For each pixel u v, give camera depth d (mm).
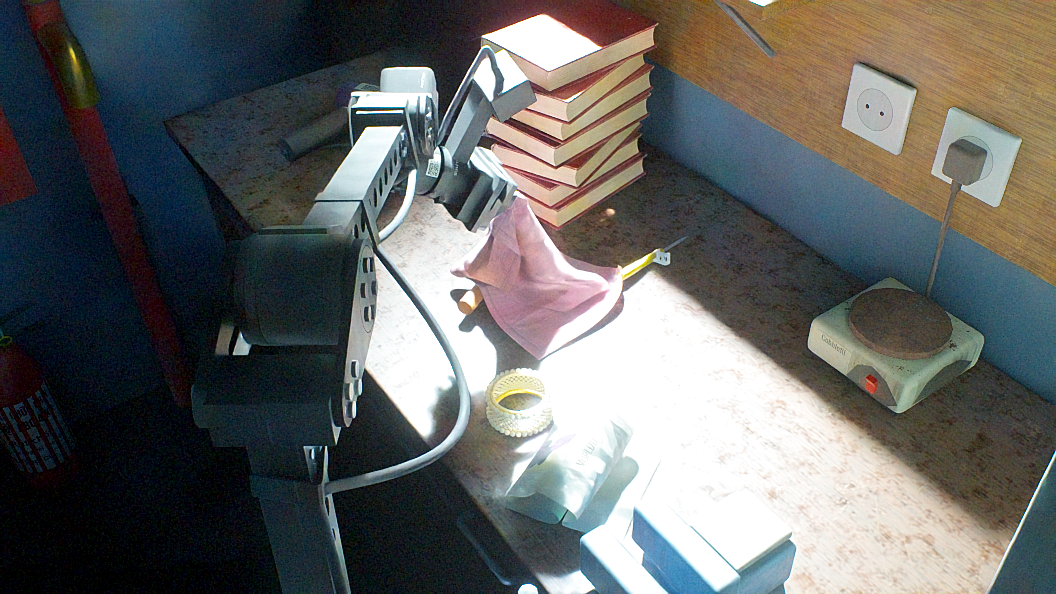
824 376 1134
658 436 1073
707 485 1019
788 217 1355
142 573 1972
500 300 1243
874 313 1110
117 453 2217
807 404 1102
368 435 1941
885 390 1067
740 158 1390
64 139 1926
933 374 1061
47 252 2030
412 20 2108
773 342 1180
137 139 2012
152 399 2344
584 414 1101
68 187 1982
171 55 1959
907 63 1071
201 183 2150
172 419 2292
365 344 589
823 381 1128
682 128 1474
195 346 2374
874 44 1098
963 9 989
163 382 2376
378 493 1830
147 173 2064
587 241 1345
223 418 525
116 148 1996
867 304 1122
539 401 1118
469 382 1145
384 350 1192
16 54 1793
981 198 1048
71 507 2105
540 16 1330
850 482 1016
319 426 526
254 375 540
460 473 1042
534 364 1165
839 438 1062
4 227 1950
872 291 1140
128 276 2066
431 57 1781
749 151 1368
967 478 1015
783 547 870
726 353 1168
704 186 1438
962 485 1009
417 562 1712
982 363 1142
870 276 1268
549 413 1092
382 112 893
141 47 1917
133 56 1917
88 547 2024
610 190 1425
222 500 2106
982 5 970
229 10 1979
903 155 1125
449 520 1778
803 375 1136
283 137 1504
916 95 1077
